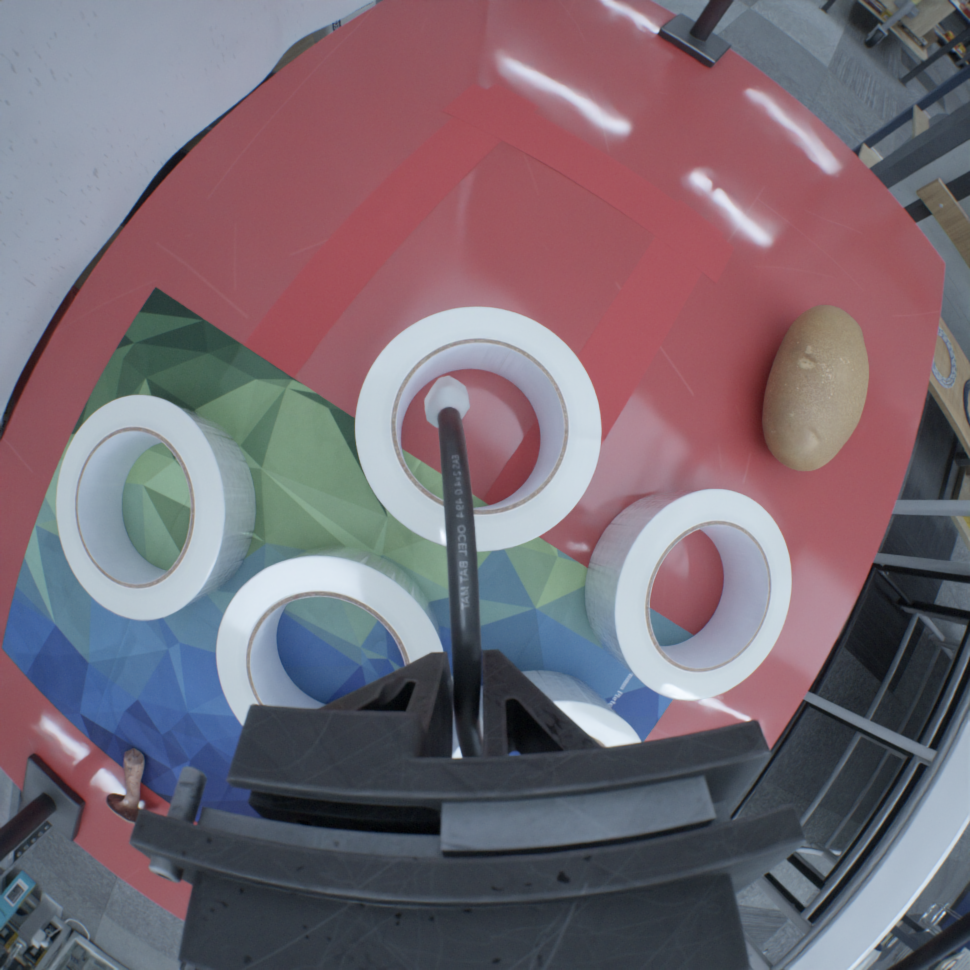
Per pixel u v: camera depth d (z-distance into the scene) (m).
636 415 0.290
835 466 0.310
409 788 0.065
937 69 1.699
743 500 0.247
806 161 0.318
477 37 0.283
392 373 0.225
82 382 0.247
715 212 0.302
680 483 0.293
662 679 0.239
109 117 0.175
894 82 1.506
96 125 0.169
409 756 0.070
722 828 0.053
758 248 0.306
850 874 0.661
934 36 1.054
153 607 0.208
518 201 0.284
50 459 0.243
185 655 0.255
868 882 0.421
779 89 0.320
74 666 0.242
